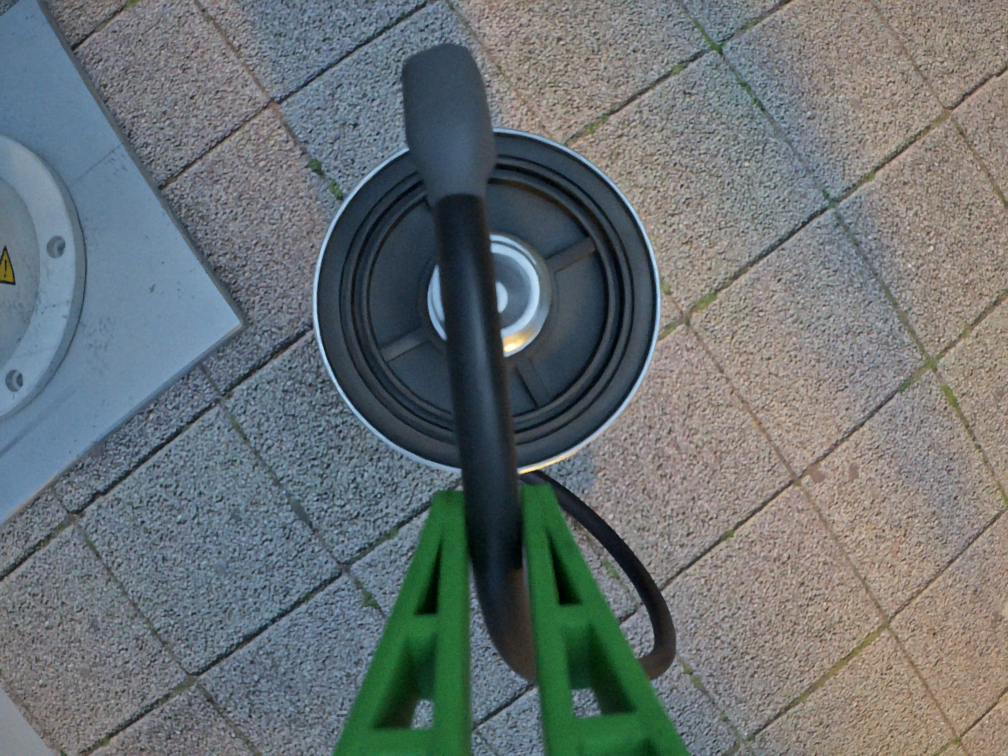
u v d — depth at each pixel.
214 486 0.274
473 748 0.280
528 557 0.085
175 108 0.273
